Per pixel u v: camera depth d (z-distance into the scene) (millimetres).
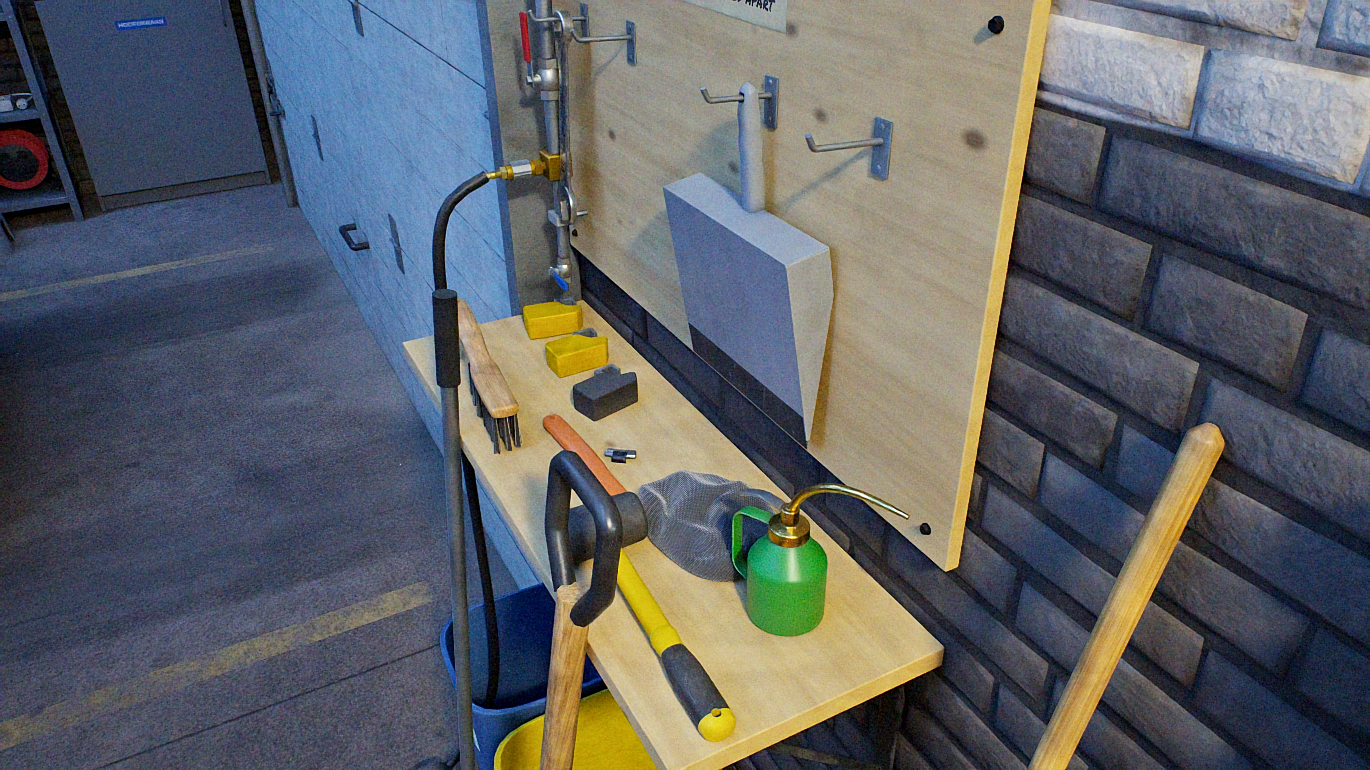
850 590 1025
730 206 1012
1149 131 626
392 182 2486
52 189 4528
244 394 3173
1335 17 509
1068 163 682
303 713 2061
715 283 1057
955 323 799
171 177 4673
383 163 2528
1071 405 737
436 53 1812
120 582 2416
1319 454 576
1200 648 692
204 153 4694
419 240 2372
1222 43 568
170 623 2293
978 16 696
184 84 4527
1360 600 576
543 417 1319
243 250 4190
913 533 927
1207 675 689
